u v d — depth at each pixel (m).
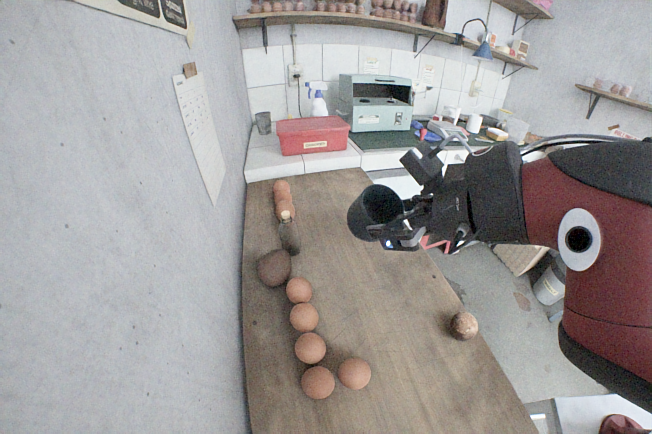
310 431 0.203
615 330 0.073
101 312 0.080
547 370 0.742
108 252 0.096
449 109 1.003
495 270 1.311
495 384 0.226
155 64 0.153
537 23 0.815
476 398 0.217
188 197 0.236
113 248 0.101
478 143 0.901
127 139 0.122
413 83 1.006
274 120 1.070
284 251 0.381
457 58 1.037
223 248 0.347
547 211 0.124
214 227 0.319
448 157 0.816
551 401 0.295
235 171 0.539
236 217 0.483
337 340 0.303
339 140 0.710
